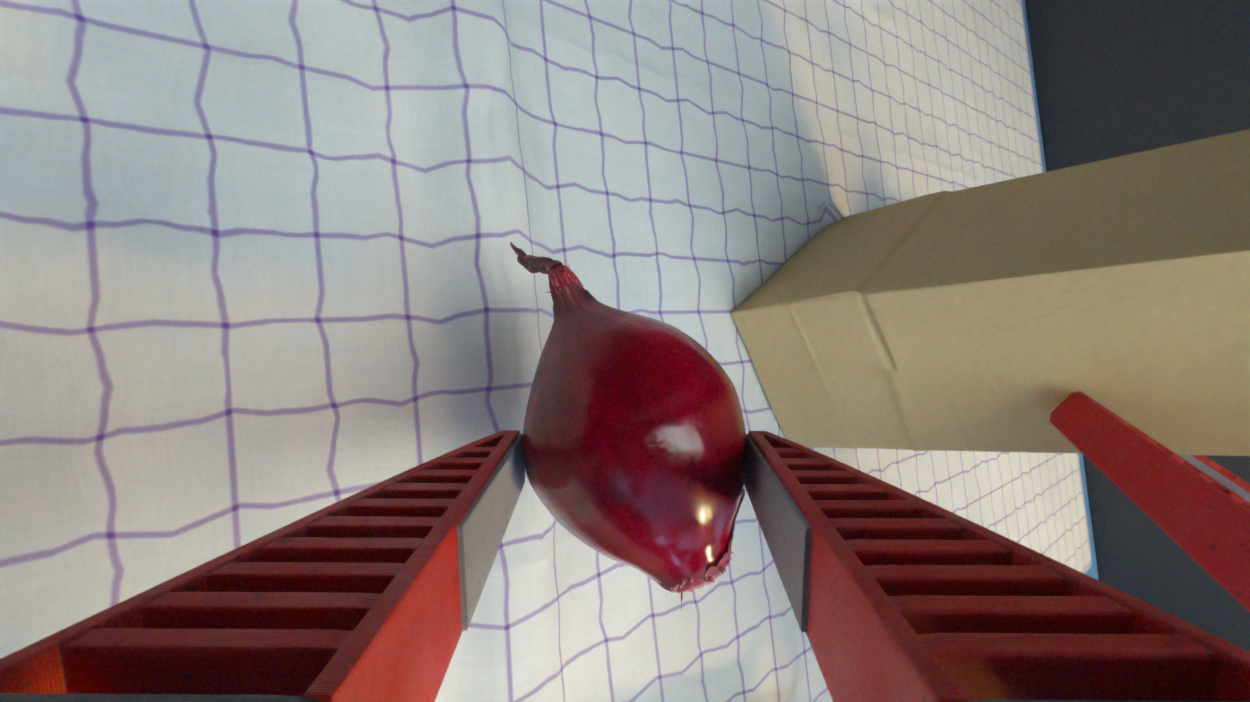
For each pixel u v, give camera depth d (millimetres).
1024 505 569
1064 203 268
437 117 217
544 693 219
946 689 65
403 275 209
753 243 338
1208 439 219
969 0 599
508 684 212
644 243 284
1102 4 674
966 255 261
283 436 181
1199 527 197
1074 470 678
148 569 158
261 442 178
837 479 132
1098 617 80
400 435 204
